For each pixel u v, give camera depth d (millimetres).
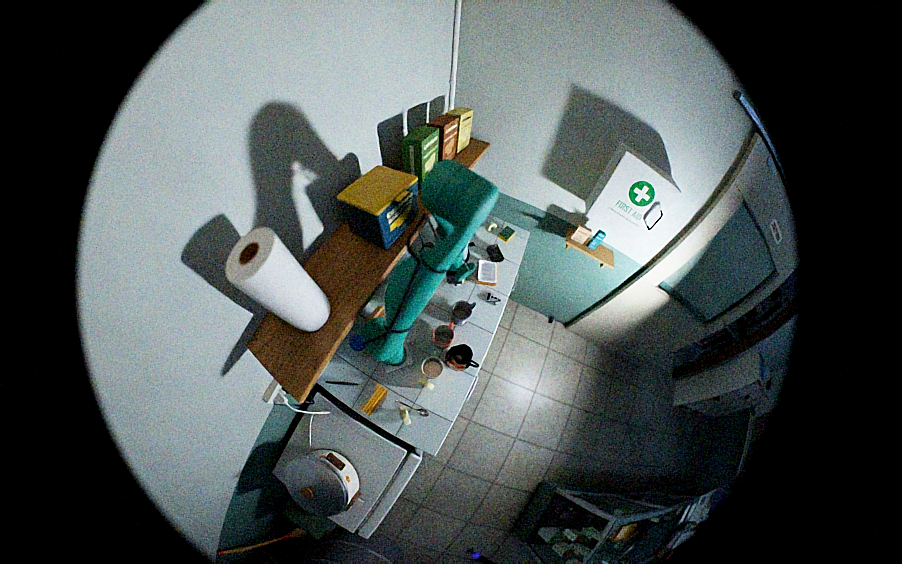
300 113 285
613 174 584
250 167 256
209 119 134
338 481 435
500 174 991
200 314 246
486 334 878
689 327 831
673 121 317
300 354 383
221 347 308
